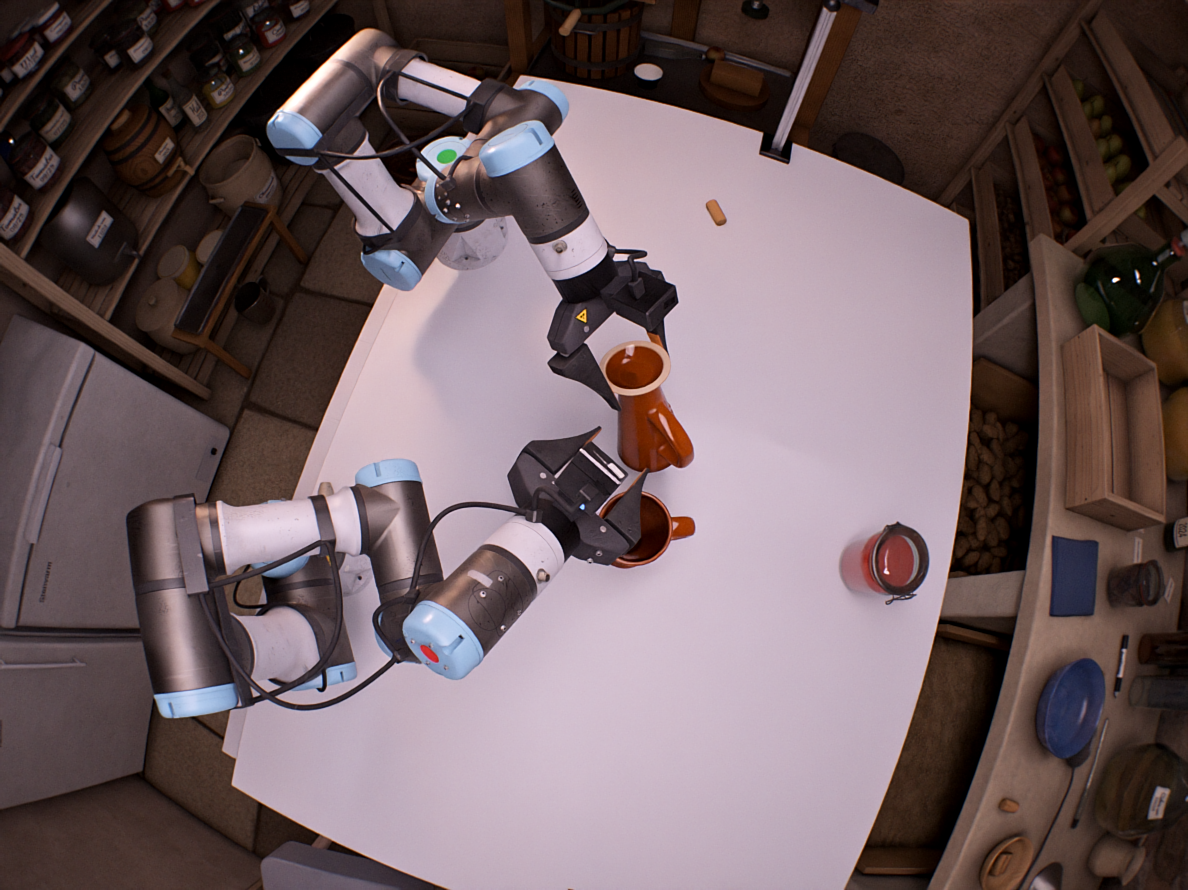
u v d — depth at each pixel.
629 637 0.757
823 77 1.362
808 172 0.951
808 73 0.751
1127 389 0.878
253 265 1.843
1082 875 0.624
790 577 0.775
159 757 1.459
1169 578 0.786
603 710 0.732
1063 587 0.789
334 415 0.836
